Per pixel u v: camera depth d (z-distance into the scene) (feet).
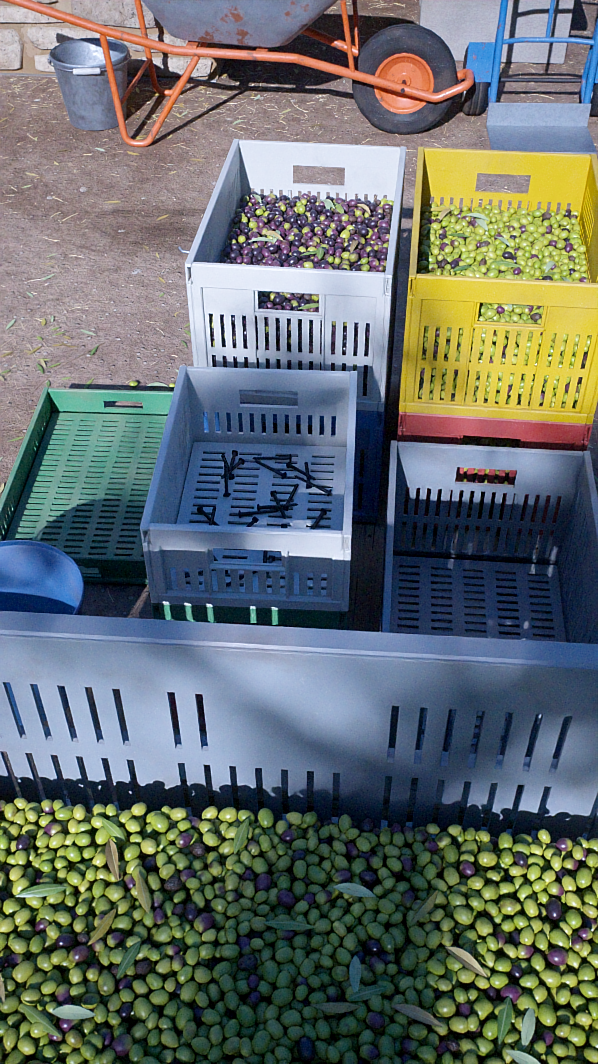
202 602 5.229
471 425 6.544
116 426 8.827
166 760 4.382
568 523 6.599
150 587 5.178
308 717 4.099
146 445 8.551
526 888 4.011
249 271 5.982
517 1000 3.700
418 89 12.417
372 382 6.402
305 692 3.991
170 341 9.748
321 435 6.109
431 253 6.920
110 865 4.059
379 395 6.467
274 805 4.554
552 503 6.518
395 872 4.102
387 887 4.013
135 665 3.959
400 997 3.672
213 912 3.962
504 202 7.273
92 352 9.599
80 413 8.866
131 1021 3.754
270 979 3.738
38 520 7.927
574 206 7.235
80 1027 3.645
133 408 8.841
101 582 7.524
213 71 14.279
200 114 13.500
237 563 5.065
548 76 14.354
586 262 6.688
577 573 6.247
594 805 5.645
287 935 3.859
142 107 13.677
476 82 12.832
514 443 6.983
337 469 5.969
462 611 6.588
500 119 13.065
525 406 6.437
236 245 6.826
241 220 7.120
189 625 3.916
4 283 10.520
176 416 5.566
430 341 6.197
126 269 10.696
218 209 6.672
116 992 3.771
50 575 6.738
